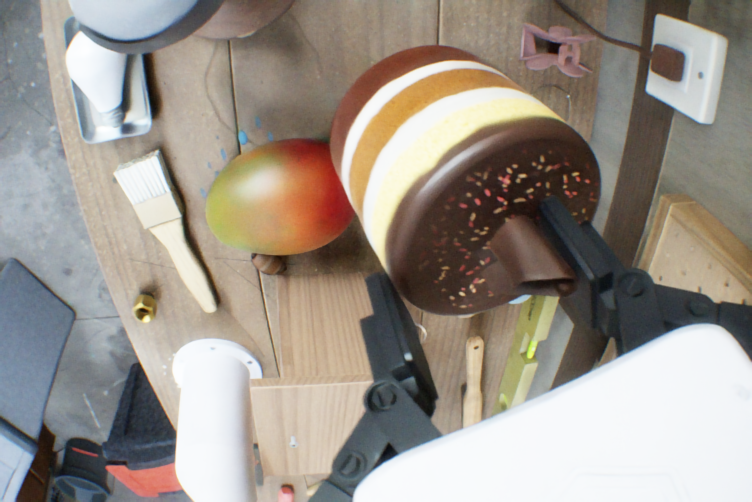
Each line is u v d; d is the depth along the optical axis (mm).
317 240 431
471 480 89
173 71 400
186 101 420
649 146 427
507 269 148
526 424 93
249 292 561
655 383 86
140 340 571
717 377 80
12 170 1156
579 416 89
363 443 126
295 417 426
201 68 405
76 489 1854
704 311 107
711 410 76
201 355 586
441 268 158
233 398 543
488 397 782
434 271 158
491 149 131
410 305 622
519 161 137
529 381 692
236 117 453
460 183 135
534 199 151
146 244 497
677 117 376
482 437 95
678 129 379
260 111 443
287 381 405
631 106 445
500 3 421
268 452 454
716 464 68
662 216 375
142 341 573
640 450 78
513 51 453
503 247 151
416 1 409
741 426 70
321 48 420
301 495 872
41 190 1222
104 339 1594
